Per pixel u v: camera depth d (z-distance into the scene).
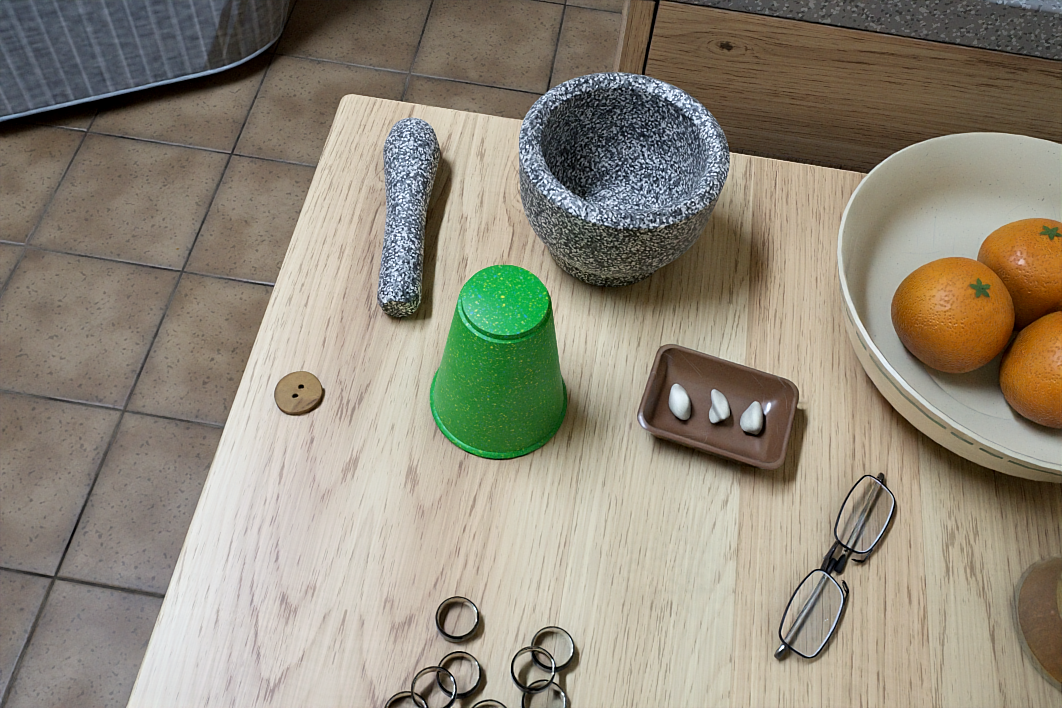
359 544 0.574
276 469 0.595
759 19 0.699
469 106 1.801
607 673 0.544
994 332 0.603
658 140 0.676
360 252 0.682
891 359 0.640
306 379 0.623
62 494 1.372
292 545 0.571
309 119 1.762
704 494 0.603
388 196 0.677
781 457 0.594
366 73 1.829
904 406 0.583
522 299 0.541
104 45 1.623
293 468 0.596
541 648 0.533
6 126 1.713
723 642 0.556
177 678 0.529
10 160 1.674
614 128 0.680
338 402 0.621
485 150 0.737
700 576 0.576
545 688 0.524
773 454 0.602
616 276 0.665
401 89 1.813
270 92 1.790
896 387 0.573
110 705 1.232
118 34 1.617
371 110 0.751
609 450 0.614
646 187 0.692
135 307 1.537
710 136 0.630
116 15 1.588
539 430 0.602
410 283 0.639
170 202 1.647
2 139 1.697
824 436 0.629
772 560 0.583
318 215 0.696
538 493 0.597
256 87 1.795
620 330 0.661
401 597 0.559
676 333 0.662
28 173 1.662
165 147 1.708
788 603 0.557
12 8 1.512
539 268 0.684
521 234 0.698
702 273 0.690
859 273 0.663
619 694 0.538
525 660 0.545
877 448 0.626
